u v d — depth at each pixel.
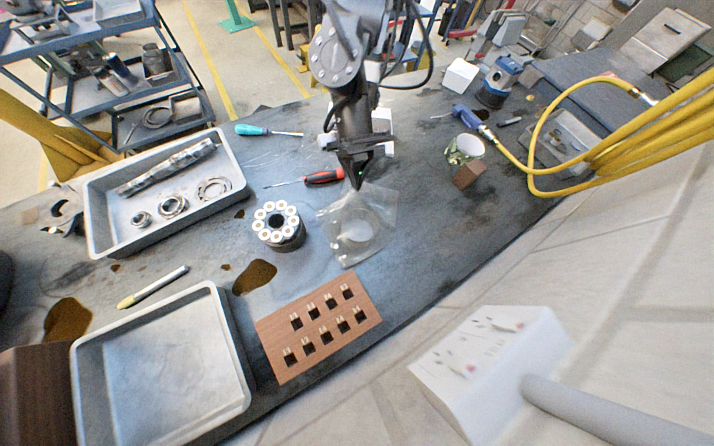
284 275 0.405
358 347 0.365
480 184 0.550
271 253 0.420
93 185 0.402
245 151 0.521
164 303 0.318
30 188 1.308
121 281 0.366
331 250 0.435
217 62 2.100
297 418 0.267
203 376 0.319
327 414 0.237
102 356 0.307
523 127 0.685
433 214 0.495
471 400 0.112
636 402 0.078
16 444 0.196
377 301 0.402
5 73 0.756
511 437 0.101
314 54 0.181
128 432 0.274
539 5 2.694
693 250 0.128
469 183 0.496
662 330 0.097
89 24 0.912
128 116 1.498
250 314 0.370
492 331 0.155
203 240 0.417
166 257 0.394
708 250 0.119
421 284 0.423
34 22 0.762
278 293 0.390
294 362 0.322
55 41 0.782
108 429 0.265
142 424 0.281
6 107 0.934
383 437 0.154
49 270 0.356
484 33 0.741
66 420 0.250
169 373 0.314
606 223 0.264
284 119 0.581
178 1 2.722
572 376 0.112
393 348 0.330
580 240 0.275
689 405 0.065
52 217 0.367
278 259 0.417
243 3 2.803
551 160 0.586
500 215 0.514
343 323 0.369
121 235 0.399
